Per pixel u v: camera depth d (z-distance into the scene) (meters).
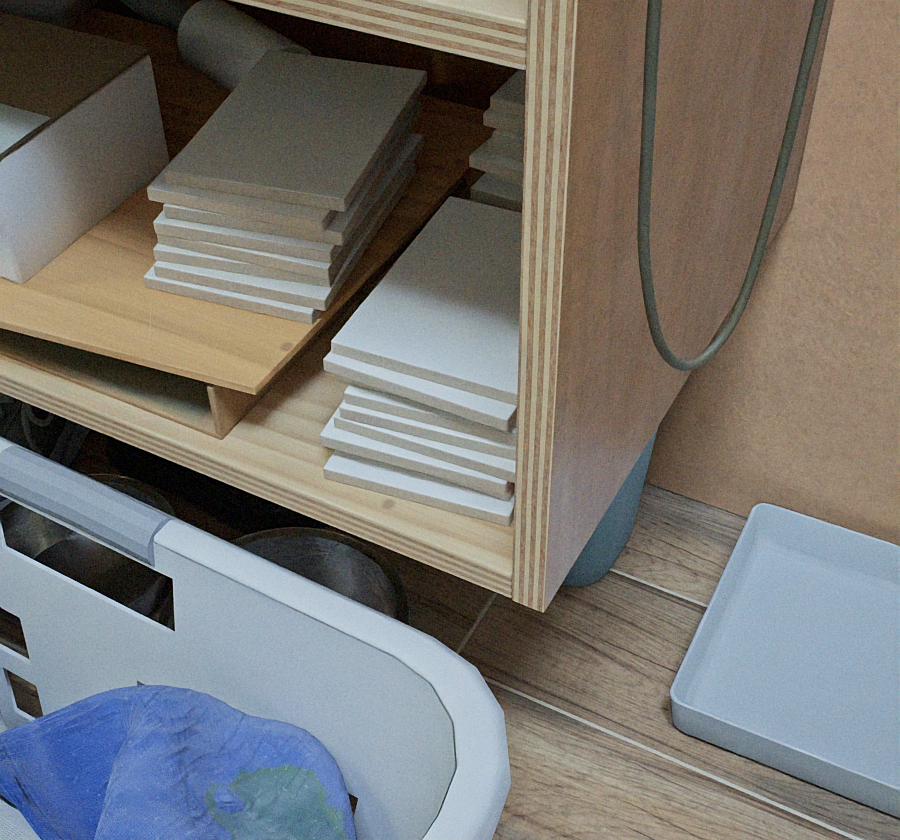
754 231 0.819
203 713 0.709
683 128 0.590
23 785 0.639
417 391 0.647
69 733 0.674
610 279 0.563
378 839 0.764
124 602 1.011
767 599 1.066
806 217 0.919
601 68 0.466
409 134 0.798
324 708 0.732
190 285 0.730
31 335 0.720
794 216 0.923
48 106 0.734
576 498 0.634
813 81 0.834
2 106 0.733
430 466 0.668
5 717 0.953
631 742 0.971
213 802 0.683
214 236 0.712
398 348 0.658
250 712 0.774
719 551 1.109
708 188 0.671
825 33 0.818
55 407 0.761
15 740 0.656
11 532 1.088
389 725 0.704
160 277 0.736
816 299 0.958
